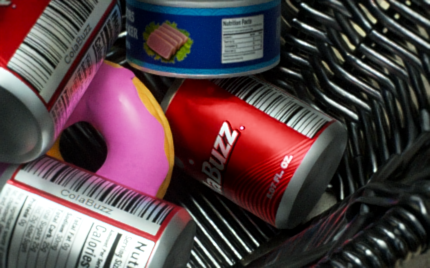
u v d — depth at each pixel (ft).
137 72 2.076
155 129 1.732
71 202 1.563
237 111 1.782
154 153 1.726
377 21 1.789
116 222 1.547
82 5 1.590
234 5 1.708
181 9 1.706
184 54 1.730
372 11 1.789
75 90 1.571
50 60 1.518
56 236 1.544
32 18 1.532
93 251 1.532
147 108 1.745
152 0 1.723
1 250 1.569
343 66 1.921
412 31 1.760
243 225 1.935
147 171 1.727
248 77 1.841
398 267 1.181
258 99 1.796
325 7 1.944
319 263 1.172
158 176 1.740
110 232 1.538
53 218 1.551
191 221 1.638
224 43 1.726
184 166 1.852
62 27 1.551
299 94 2.043
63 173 1.607
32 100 1.483
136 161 1.723
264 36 1.767
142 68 1.781
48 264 1.550
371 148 1.891
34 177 1.587
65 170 1.616
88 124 2.005
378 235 1.175
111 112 1.730
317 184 1.871
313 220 1.867
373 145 1.895
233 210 1.948
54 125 1.526
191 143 1.806
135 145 1.720
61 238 1.542
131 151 1.722
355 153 1.938
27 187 1.574
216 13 1.706
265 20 1.759
